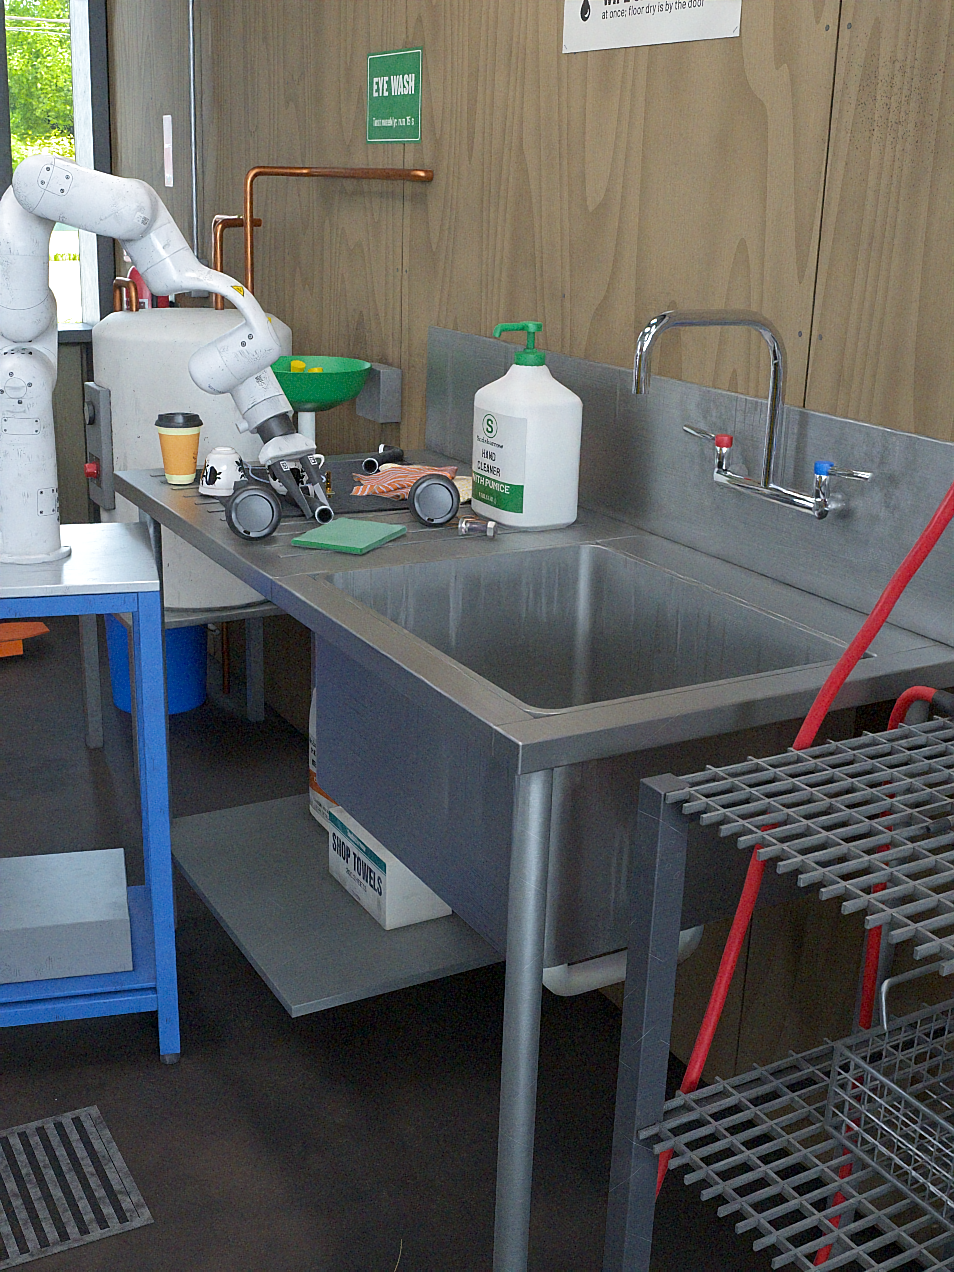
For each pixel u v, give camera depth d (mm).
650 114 2129
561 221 2374
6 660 4231
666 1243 1980
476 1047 2424
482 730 1427
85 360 4947
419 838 1708
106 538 2320
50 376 2132
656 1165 1407
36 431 2120
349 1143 2170
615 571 2083
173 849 2614
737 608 1850
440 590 2015
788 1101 1432
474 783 1565
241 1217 2004
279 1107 2248
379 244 2972
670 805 1273
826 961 2027
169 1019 2320
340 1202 2042
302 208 3294
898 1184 1298
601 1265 1936
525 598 2092
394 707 1722
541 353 2167
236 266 3711
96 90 4489
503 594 2070
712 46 1987
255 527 2049
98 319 4718
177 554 3158
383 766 1773
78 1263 1903
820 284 1866
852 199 1795
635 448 2200
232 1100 2261
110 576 2107
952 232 1663
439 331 2701
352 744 1850
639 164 2169
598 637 2145
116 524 2413
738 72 1948
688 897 1613
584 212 2313
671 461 2125
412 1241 1970
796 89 1855
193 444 2401
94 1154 2119
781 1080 1459
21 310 2063
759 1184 2105
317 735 1955
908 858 1859
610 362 2304
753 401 1947
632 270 2220
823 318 1869
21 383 2081
